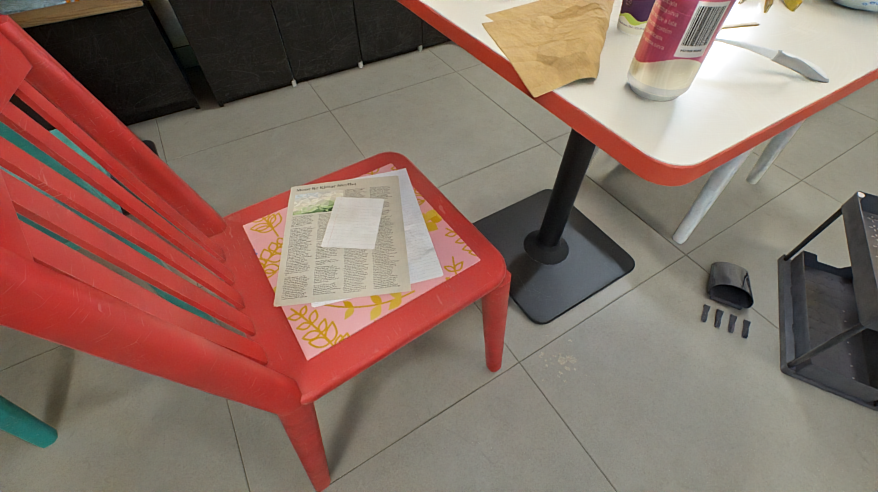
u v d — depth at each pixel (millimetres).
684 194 1388
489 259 675
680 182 376
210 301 508
